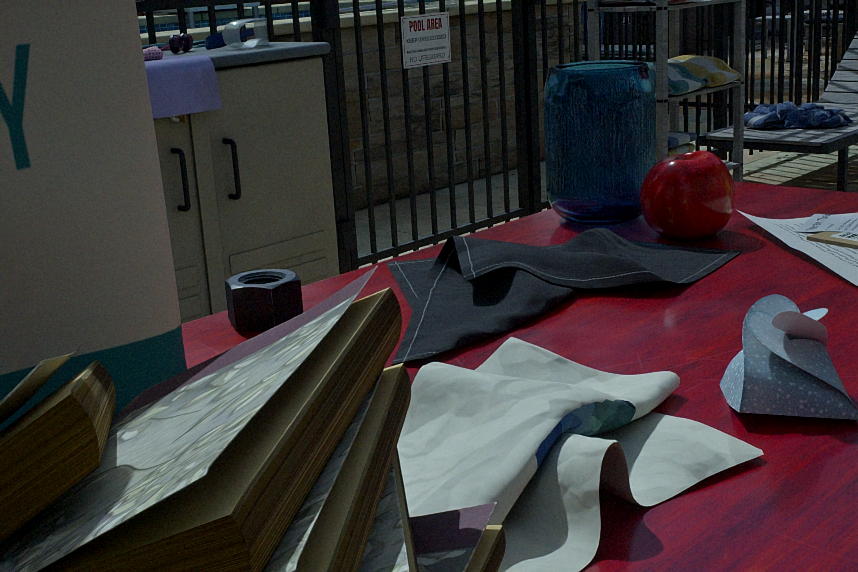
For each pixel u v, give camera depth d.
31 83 0.513
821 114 5.264
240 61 2.851
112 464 0.330
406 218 5.330
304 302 0.851
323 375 0.320
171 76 2.691
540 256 0.844
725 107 5.756
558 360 0.659
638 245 0.946
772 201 1.089
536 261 0.836
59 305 0.547
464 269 0.830
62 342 0.554
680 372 0.666
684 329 0.740
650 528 0.489
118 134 0.547
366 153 4.016
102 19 0.535
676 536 0.481
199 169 2.811
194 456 0.268
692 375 0.660
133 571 0.252
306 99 3.038
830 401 0.580
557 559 0.465
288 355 0.337
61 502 0.316
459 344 0.723
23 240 0.521
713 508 0.503
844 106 5.918
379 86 5.549
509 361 0.654
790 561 0.456
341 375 0.329
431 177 4.278
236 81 2.865
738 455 0.541
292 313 0.795
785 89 9.148
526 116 4.647
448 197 5.747
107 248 0.554
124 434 0.365
